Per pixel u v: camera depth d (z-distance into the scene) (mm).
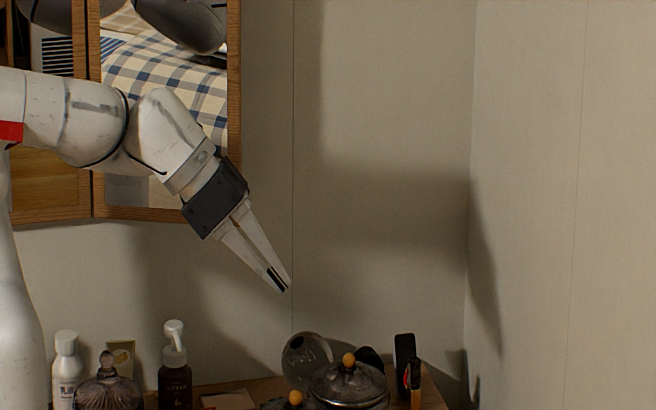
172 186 2237
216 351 2722
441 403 2694
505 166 2565
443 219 2745
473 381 2786
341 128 2653
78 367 2572
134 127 2221
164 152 2219
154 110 2216
